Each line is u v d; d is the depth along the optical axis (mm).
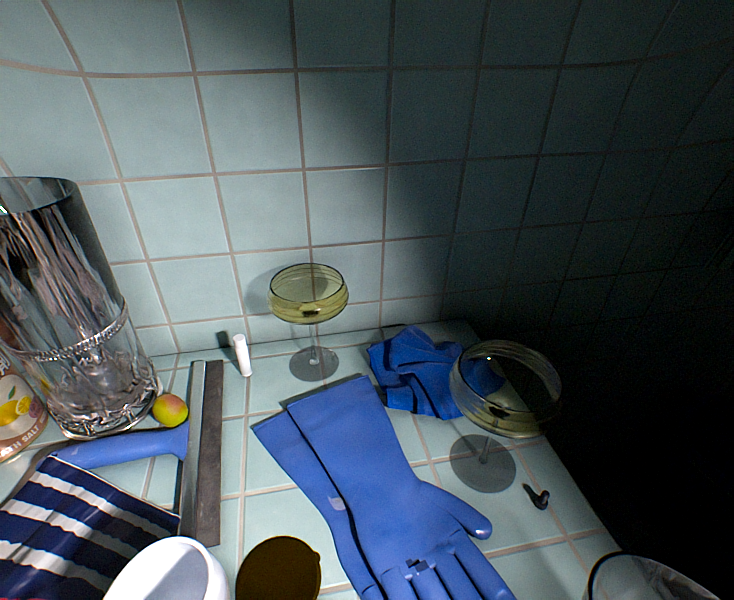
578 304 734
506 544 396
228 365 601
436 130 506
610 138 556
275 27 413
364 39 434
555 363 821
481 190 565
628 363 871
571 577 374
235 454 479
